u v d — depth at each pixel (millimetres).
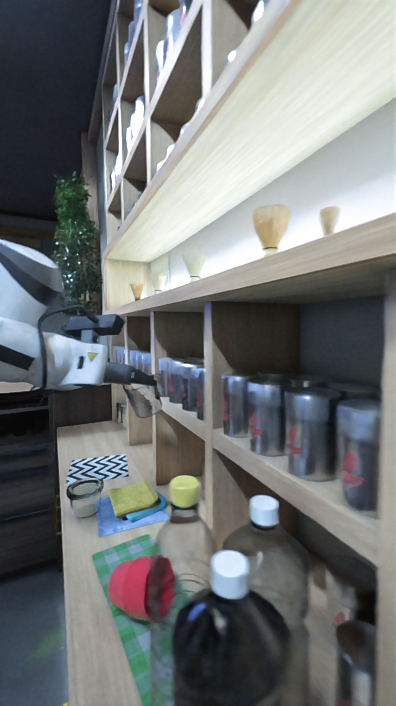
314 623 492
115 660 441
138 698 397
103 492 881
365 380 520
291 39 324
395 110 406
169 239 1026
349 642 358
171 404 771
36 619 1292
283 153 529
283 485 400
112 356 1526
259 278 343
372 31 318
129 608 473
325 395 374
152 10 824
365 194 446
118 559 624
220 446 549
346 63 354
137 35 905
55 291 486
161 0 809
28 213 3216
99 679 418
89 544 671
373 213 436
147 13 819
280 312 626
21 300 461
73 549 657
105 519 755
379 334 495
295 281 330
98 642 465
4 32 1282
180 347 917
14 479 1393
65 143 2015
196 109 595
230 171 587
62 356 474
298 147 512
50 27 1259
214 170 583
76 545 669
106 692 404
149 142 844
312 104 416
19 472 1416
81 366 481
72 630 484
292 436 391
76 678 420
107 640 468
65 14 1208
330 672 425
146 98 852
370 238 224
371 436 299
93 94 1602
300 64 354
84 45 1334
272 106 419
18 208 3085
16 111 1729
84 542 678
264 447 452
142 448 1200
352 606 432
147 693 400
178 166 568
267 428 448
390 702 282
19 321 476
